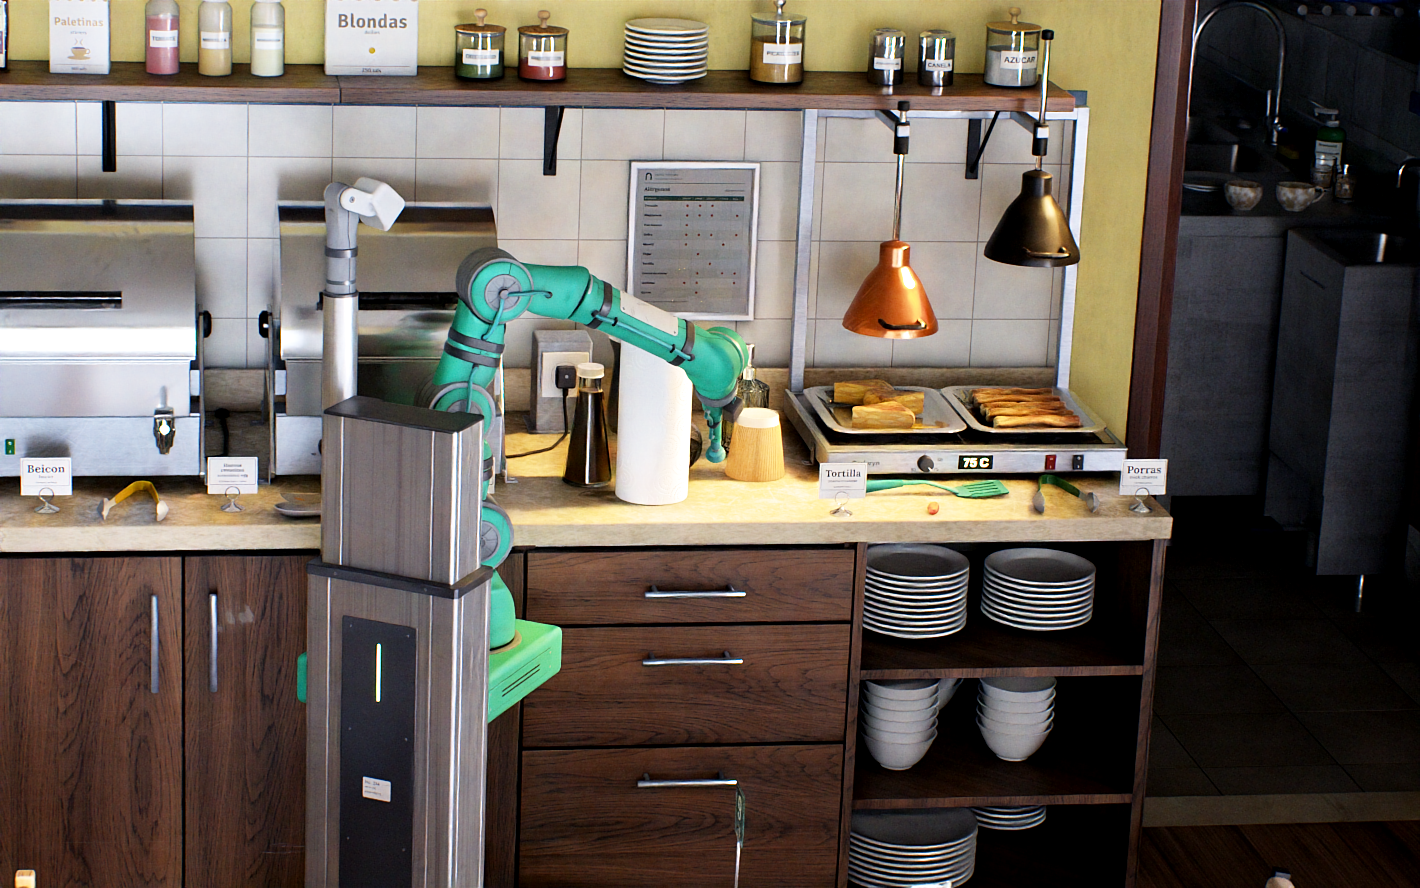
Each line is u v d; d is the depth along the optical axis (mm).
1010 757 5823
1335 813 6602
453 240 5521
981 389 5952
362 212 4856
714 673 5523
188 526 5277
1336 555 7766
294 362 5431
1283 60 8863
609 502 5493
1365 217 8033
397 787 4860
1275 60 9103
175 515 5326
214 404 5919
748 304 6045
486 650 4871
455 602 4749
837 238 6051
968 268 6107
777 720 5566
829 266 6063
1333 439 7682
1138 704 5674
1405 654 7553
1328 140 8419
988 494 5599
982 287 6122
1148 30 6040
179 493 5443
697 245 6007
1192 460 8198
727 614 5497
